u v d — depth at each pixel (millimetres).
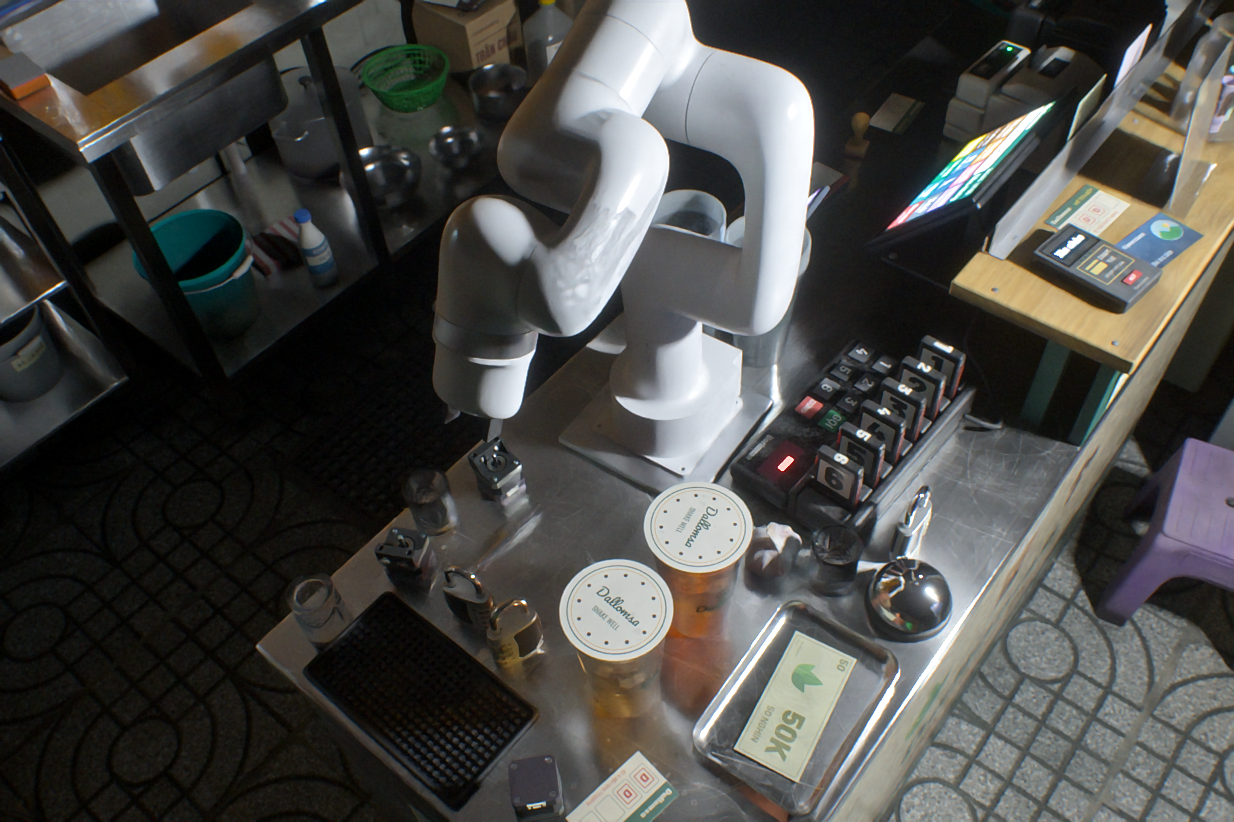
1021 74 1423
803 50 3332
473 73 2913
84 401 2333
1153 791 1818
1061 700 1931
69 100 1879
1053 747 1877
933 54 1678
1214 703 1910
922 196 1324
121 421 2515
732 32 3391
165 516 2327
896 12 3438
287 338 2442
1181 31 1399
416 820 1233
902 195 1465
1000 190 1287
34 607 2199
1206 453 1923
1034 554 1559
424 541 1106
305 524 2290
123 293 2553
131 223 1979
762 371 1275
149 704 2042
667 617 894
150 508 2344
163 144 2035
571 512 1162
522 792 913
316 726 1991
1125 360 1053
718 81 828
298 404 2513
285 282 2541
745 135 828
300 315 2464
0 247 2224
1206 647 1979
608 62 756
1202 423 2309
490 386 775
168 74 1913
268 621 2142
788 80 824
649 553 1122
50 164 2478
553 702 1021
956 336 1291
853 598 1072
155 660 2102
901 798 1838
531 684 1035
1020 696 1941
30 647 2139
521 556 1129
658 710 1009
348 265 2565
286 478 2373
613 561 933
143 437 2478
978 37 1700
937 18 3400
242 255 2327
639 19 766
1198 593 2050
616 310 2636
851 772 960
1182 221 1172
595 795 960
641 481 1171
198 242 2441
